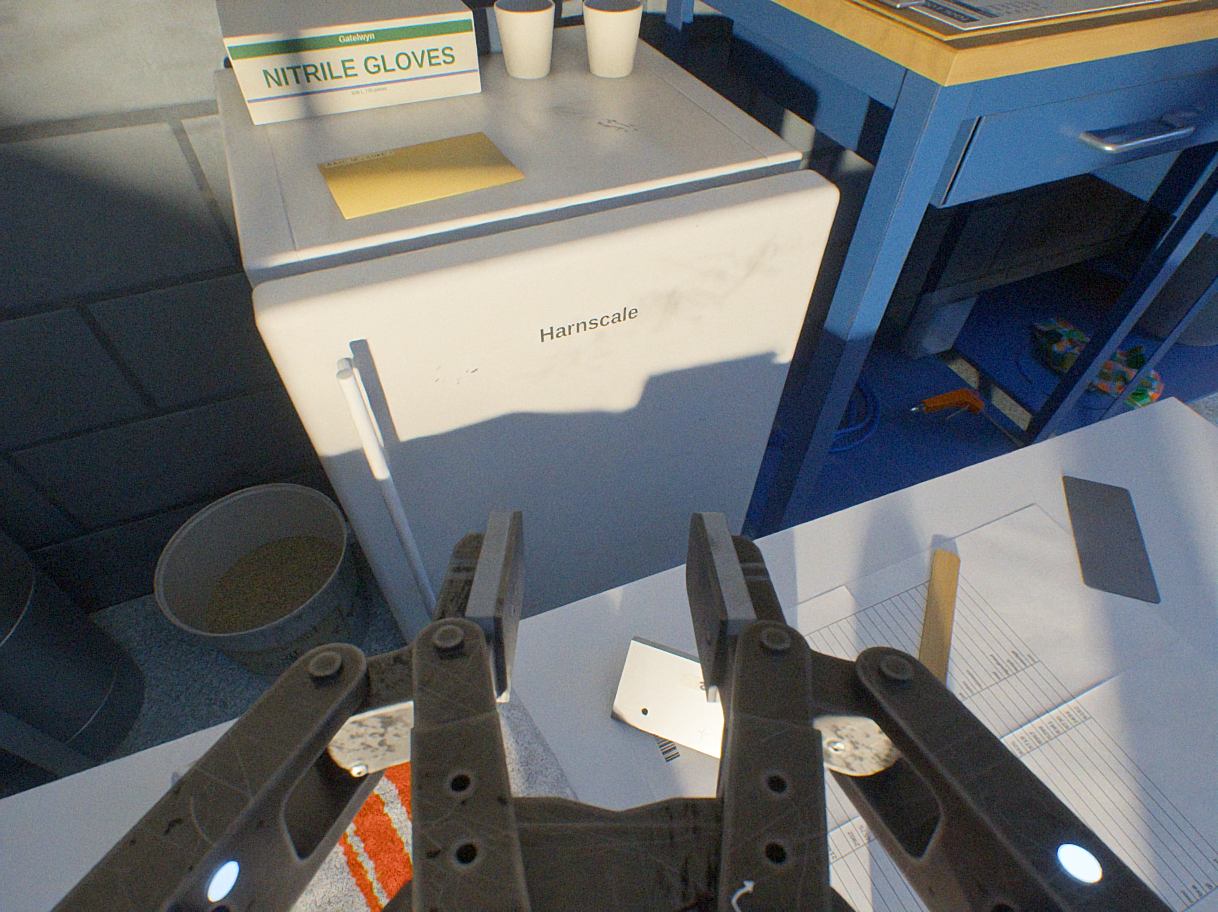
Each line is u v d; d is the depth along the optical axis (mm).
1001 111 578
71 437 971
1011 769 91
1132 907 76
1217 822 370
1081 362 1081
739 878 73
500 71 709
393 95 639
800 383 1292
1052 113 617
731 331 624
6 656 839
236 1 625
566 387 587
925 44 498
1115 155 700
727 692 117
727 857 75
